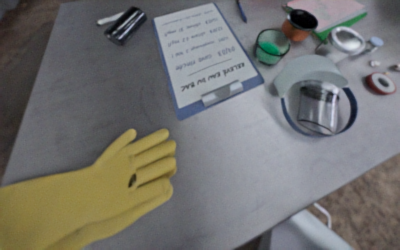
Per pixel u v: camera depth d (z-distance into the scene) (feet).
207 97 1.170
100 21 1.579
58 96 1.190
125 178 0.887
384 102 1.225
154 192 0.855
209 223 0.828
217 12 1.752
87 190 0.854
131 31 1.432
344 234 2.737
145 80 1.281
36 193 0.845
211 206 0.866
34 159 0.966
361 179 3.176
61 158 0.972
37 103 1.157
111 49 1.447
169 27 1.605
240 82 1.281
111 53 1.422
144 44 1.489
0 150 3.306
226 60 1.395
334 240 1.582
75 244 0.773
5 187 0.860
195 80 1.278
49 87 1.228
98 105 1.159
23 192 0.843
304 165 0.982
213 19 1.687
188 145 1.028
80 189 0.855
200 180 0.928
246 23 1.667
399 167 3.306
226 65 1.365
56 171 0.936
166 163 0.935
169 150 0.975
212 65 1.362
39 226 0.778
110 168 0.915
